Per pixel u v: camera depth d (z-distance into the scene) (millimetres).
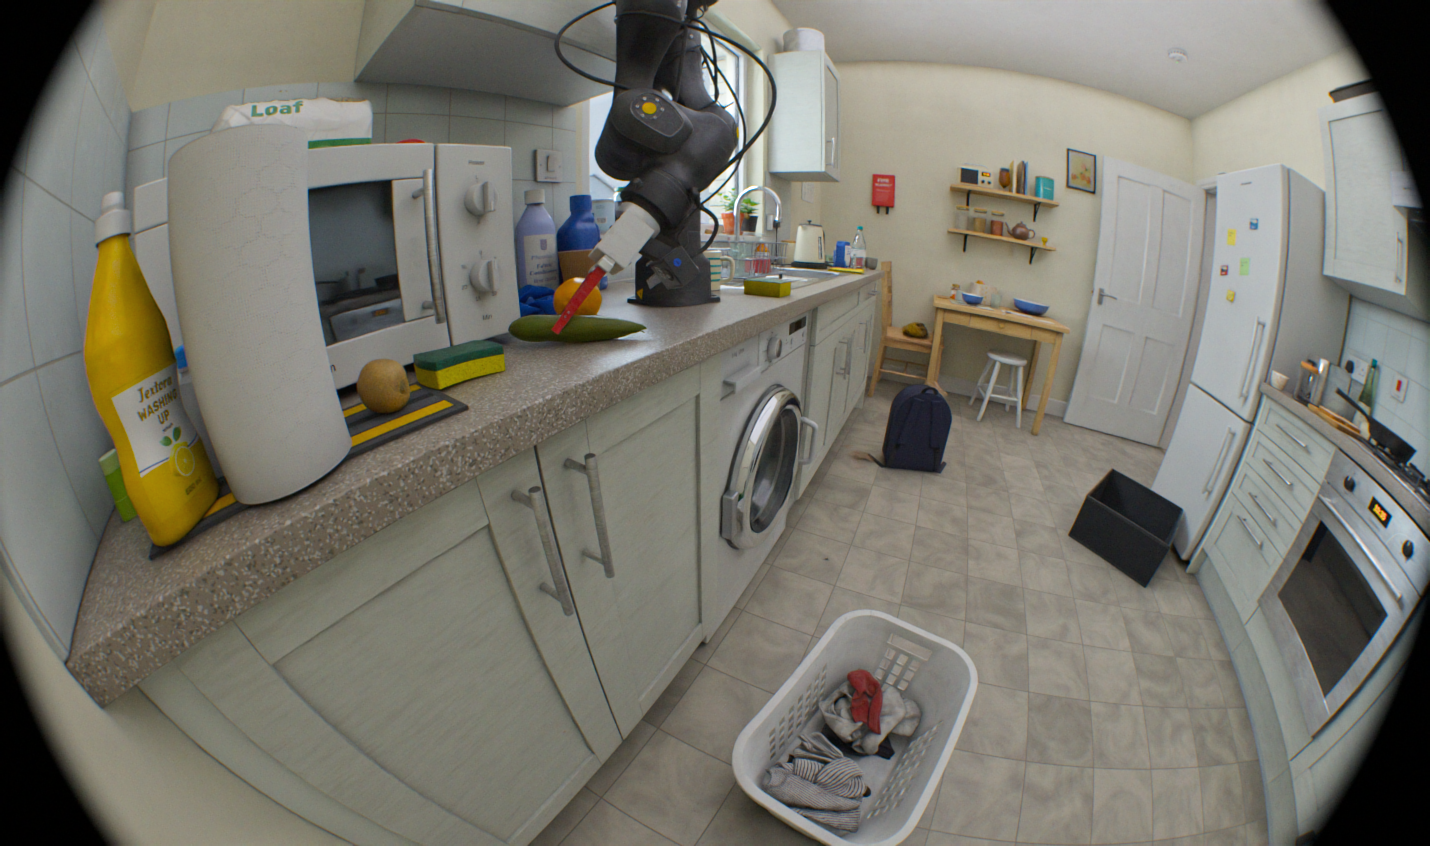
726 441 863
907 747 696
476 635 352
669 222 500
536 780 450
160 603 70
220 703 103
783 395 1017
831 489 1782
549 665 448
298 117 251
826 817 529
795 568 1342
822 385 1460
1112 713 597
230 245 114
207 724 91
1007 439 2191
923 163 2450
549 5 447
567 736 511
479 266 434
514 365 426
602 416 467
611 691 591
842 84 2473
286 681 165
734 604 1179
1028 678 808
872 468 1938
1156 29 599
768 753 680
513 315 516
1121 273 1840
